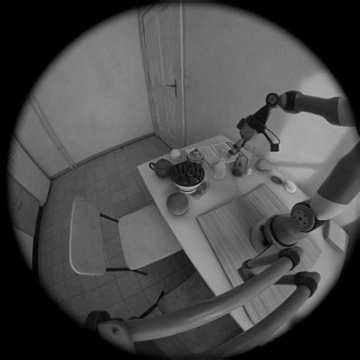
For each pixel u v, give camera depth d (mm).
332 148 343
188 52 750
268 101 238
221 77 673
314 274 85
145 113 2039
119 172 1705
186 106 1170
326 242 327
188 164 537
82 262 310
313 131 395
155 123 2190
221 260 335
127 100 1701
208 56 644
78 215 415
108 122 1751
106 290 727
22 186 873
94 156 1949
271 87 464
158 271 882
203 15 439
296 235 224
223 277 311
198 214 464
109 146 2032
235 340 51
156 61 1186
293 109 206
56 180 1613
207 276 316
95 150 1903
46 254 814
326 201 149
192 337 325
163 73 1221
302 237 219
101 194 1426
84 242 374
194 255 362
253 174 611
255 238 341
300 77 325
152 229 707
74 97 1185
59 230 1038
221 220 430
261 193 507
